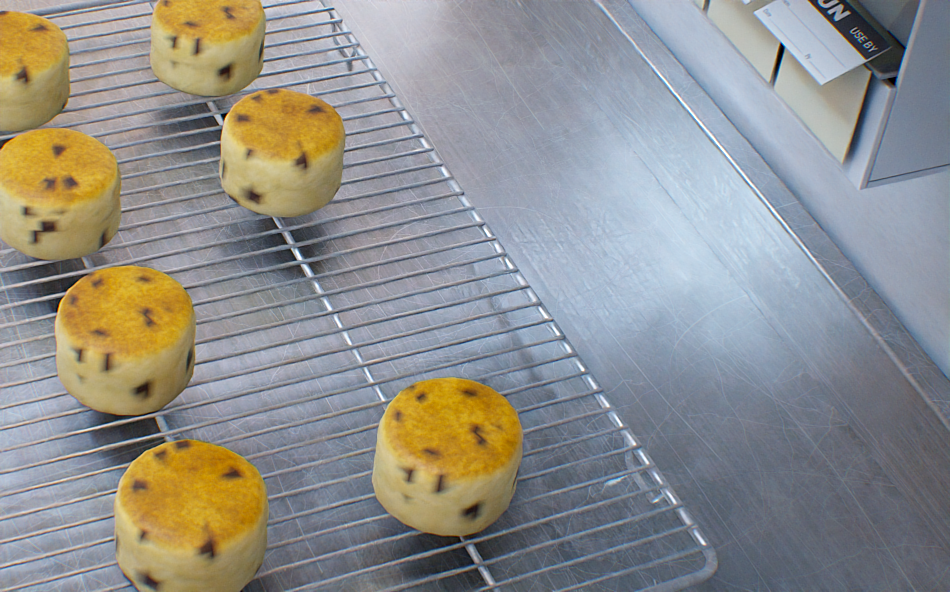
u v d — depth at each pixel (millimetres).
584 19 1110
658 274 1001
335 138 968
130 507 764
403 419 817
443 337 949
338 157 970
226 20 1037
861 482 896
